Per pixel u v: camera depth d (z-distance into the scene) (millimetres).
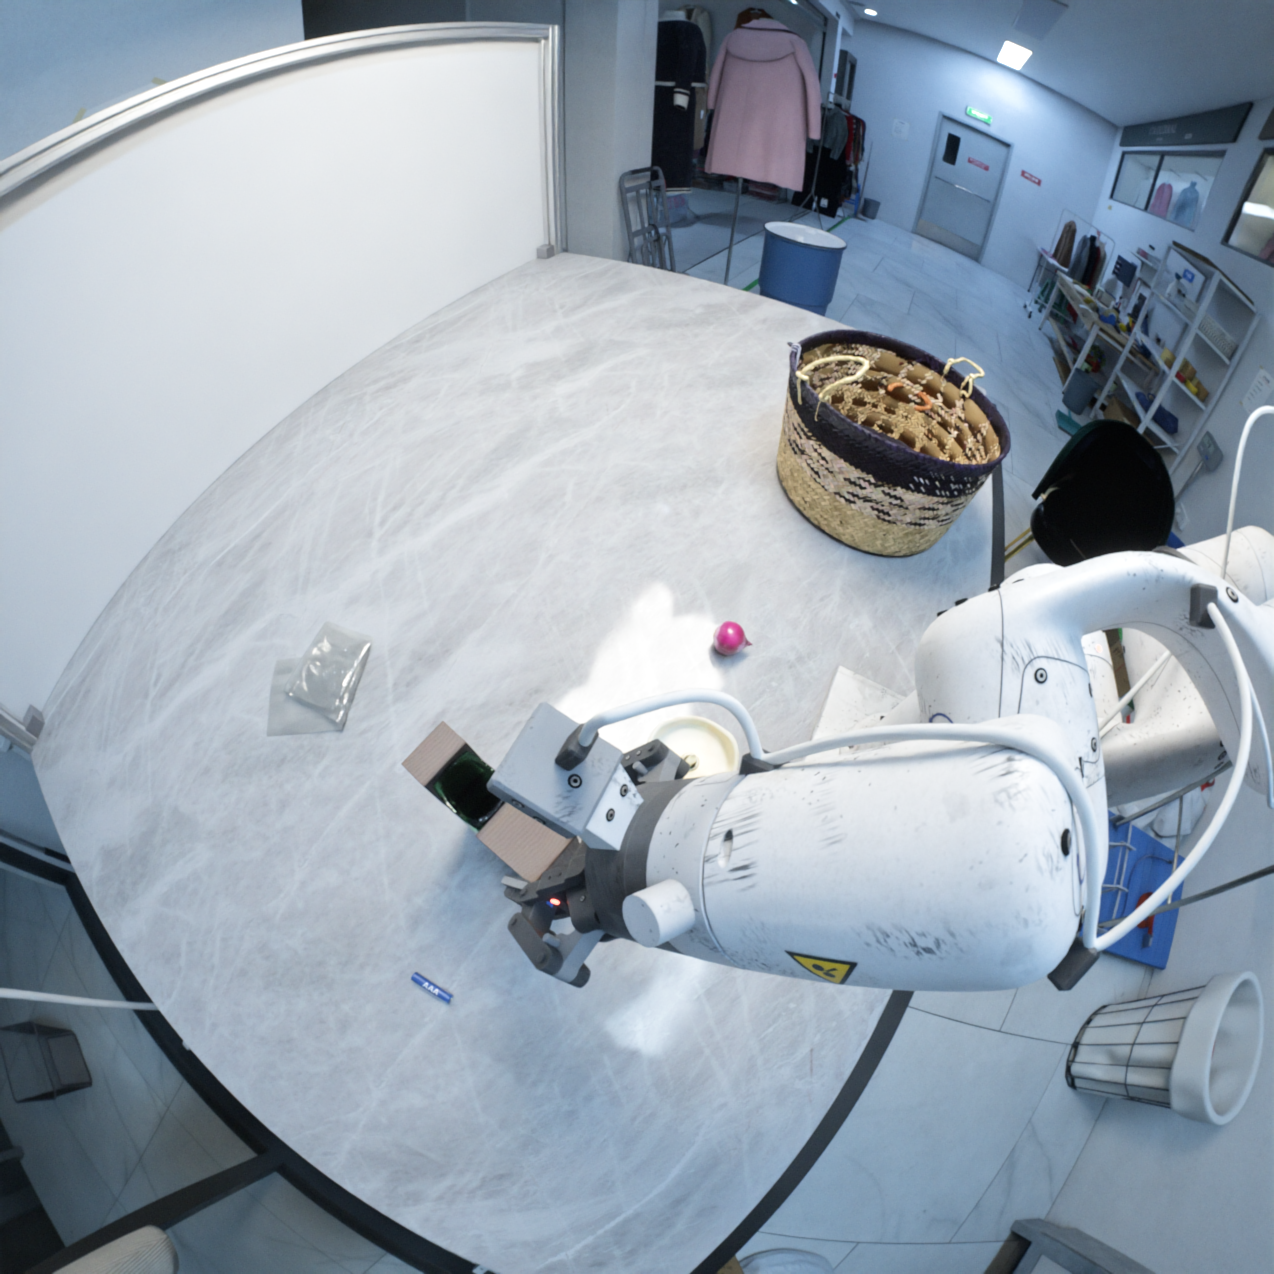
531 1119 324
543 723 181
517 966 414
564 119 1764
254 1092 281
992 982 76
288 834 464
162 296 473
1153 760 167
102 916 348
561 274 1195
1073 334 3223
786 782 146
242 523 705
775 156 1788
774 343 1007
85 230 255
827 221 4494
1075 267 2955
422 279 982
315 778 502
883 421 796
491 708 557
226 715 532
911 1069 844
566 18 1180
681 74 1570
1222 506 1264
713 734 437
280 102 394
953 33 1799
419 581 646
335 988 380
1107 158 2072
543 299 1100
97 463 503
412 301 996
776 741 544
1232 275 798
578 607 630
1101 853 113
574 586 646
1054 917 68
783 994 400
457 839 479
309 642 593
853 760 135
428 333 1015
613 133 1728
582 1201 264
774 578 661
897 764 118
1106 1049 582
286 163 511
